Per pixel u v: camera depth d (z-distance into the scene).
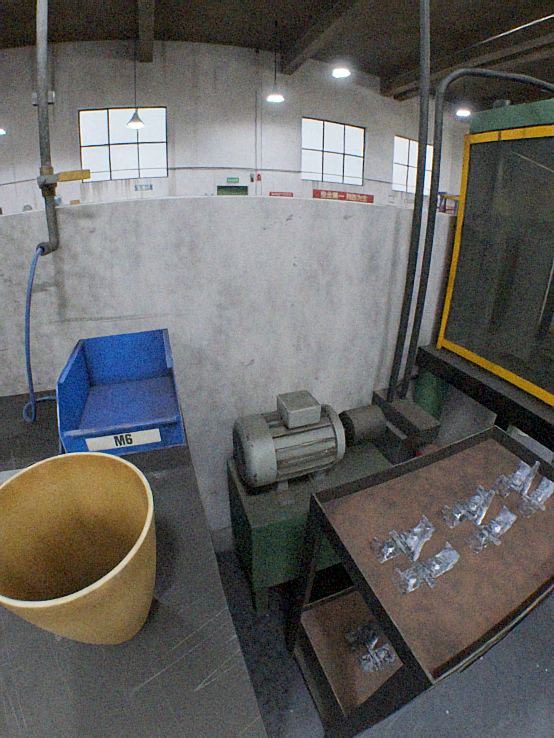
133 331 0.719
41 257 0.589
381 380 1.033
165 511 0.399
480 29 4.831
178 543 0.354
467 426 1.358
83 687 0.196
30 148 6.478
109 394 0.664
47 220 0.551
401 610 0.343
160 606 0.280
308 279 0.809
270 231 0.729
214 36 6.397
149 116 7.268
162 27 5.767
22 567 0.218
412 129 9.444
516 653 0.679
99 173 7.473
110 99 6.655
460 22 4.782
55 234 0.567
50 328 0.651
